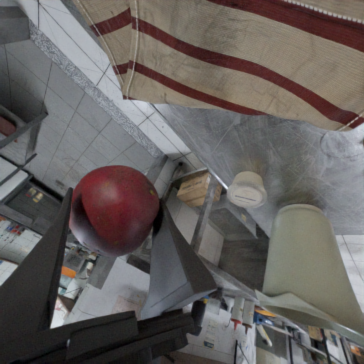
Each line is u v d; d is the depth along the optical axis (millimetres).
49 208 3914
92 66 1194
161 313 135
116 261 1137
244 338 1886
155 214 134
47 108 1696
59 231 94
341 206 288
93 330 73
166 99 228
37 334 65
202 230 957
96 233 121
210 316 1603
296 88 179
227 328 1729
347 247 1858
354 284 2498
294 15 141
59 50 1175
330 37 145
